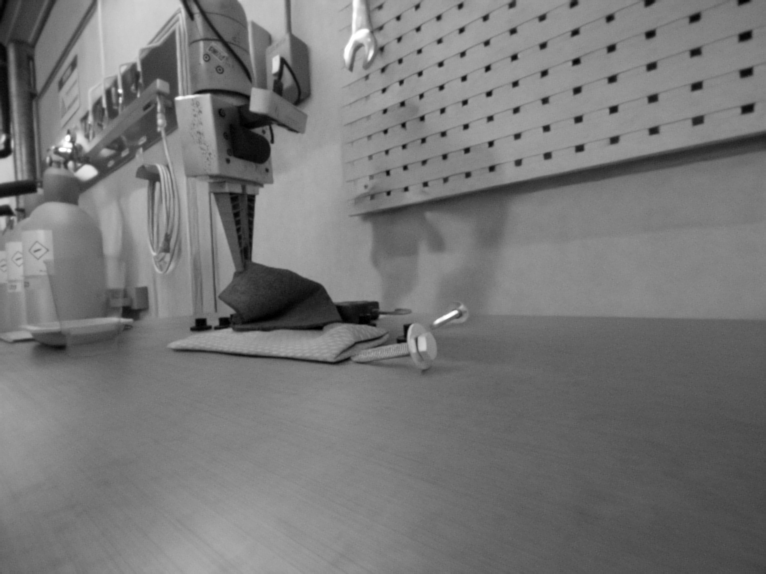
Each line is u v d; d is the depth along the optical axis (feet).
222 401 0.589
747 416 0.435
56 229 3.937
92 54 5.347
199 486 0.336
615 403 0.498
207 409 0.553
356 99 2.130
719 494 0.289
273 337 1.134
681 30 1.232
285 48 2.393
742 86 1.148
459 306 1.440
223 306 3.349
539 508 0.282
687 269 1.325
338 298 2.430
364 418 0.486
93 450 0.425
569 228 1.557
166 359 0.982
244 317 1.338
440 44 1.784
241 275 1.470
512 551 0.239
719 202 1.265
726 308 1.265
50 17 6.739
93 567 0.242
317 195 2.514
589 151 1.413
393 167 1.987
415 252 2.041
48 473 0.374
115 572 0.237
